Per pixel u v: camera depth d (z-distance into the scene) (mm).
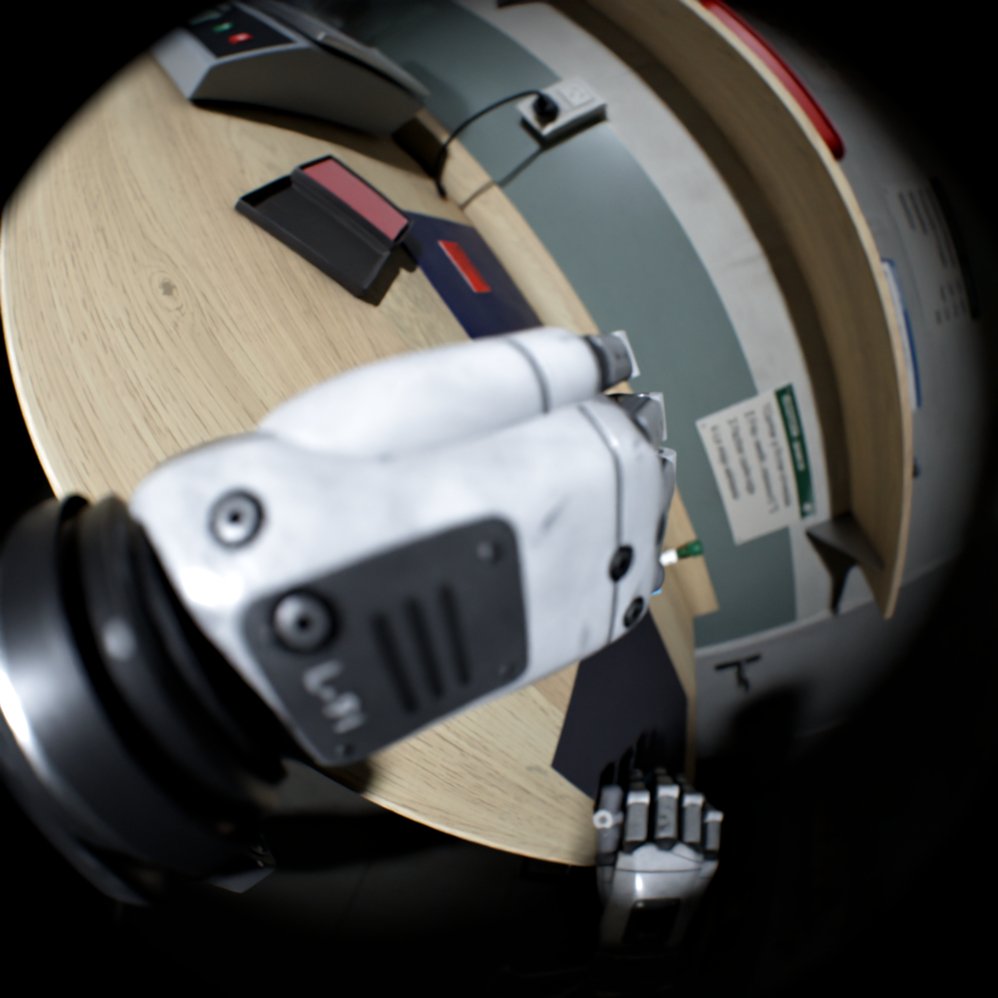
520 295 492
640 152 343
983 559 351
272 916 380
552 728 214
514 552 53
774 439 528
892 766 881
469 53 273
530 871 1137
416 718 52
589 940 1101
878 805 698
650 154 340
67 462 58
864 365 301
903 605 567
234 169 129
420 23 221
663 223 404
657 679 424
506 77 302
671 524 678
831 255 247
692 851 141
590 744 243
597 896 1368
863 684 774
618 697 309
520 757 181
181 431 99
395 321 227
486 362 56
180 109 76
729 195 336
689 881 124
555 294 510
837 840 740
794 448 520
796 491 560
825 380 434
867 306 230
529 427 60
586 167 385
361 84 187
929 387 318
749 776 1418
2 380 241
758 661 852
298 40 86
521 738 188
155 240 88
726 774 1434
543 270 492
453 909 780
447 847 936
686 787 202
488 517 51
